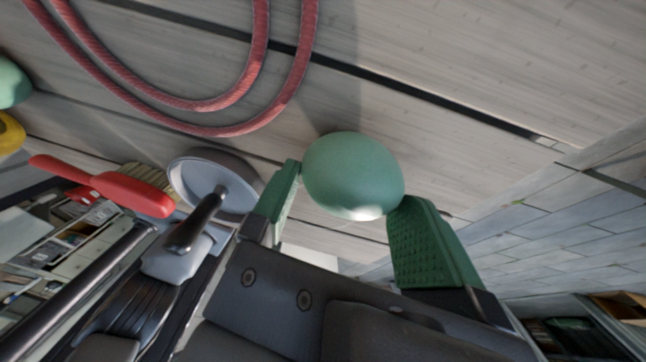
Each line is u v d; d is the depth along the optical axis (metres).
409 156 0.110
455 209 0.136
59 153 0.198
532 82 0.071
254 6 0.067
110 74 0.108
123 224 1.817
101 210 1.671
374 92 0.088
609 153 0.596
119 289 0.243
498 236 1.060
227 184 0.157
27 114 0.156
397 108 0.091
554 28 0.059
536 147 0.090
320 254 1.411
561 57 0.064
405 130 0.099
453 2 0.060
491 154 0.098
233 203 0.180
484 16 0.061
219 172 0.147
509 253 1.177
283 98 0.091
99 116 0.138
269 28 0.077
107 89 0.108
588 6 0.054
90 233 1.901
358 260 0.245
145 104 0.118
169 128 0.140
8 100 0.107
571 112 0.076
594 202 0.755
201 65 0.094
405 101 0.088
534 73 0.069
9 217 1.050
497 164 0.102
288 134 0.117
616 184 0.577
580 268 1.151
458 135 0.095
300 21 0.073
